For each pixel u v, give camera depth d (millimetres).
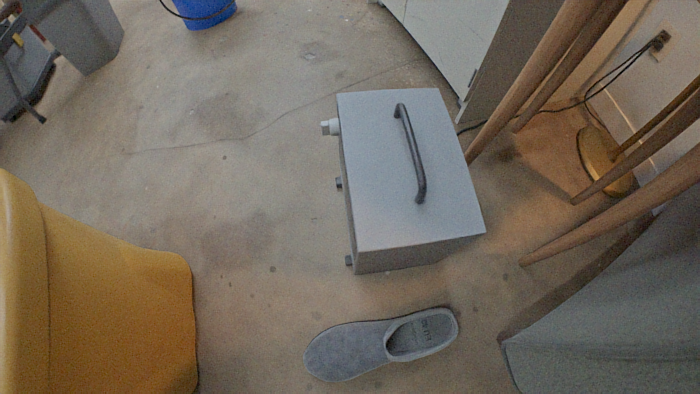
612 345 146
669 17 288
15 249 132
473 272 504
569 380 191
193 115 660
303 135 625
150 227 543
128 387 256
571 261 501
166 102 686
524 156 604
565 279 486
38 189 589
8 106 651
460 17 440
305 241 533
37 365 117
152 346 316
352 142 340
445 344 406
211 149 617
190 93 693
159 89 710
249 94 680
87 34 642
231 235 537
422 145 338
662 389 80
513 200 560
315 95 671
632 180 579
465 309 477
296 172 589
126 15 969
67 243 225
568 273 491
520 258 504
